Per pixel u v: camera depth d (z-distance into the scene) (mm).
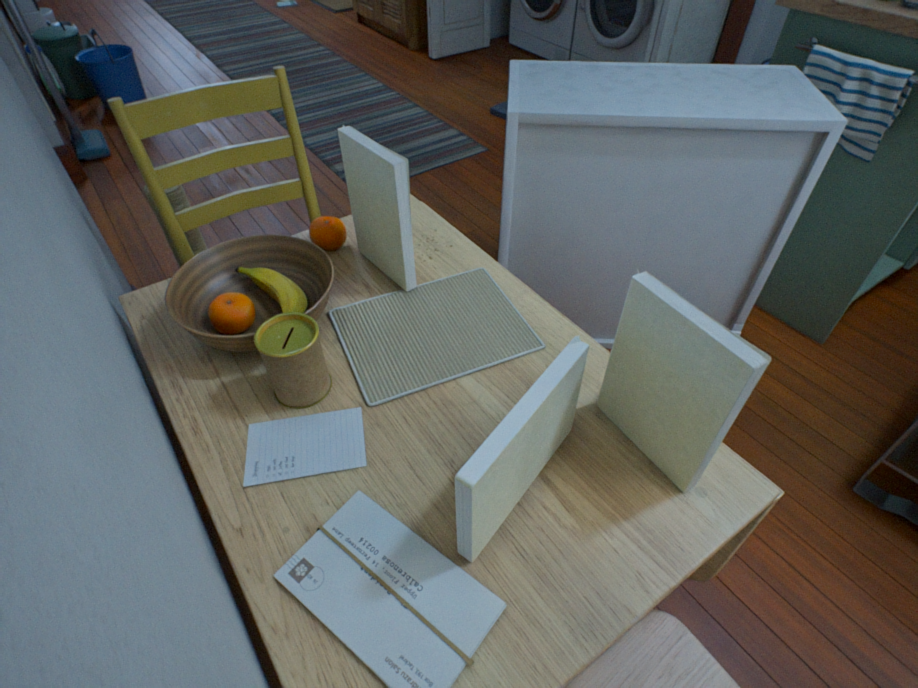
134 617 245
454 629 520
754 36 2369
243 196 1281
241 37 3999
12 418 221
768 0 2271
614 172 1395
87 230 1164
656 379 590
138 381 698
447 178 2597
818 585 1283
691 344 527
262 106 1195
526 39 3733
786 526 1383
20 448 214
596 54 3314
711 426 546
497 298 855
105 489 302
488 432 683
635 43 3070
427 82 3422
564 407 606
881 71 1349
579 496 622
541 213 1496
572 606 539
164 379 746
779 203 1420
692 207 1447
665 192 1423
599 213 1482
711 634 1209
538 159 1387
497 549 579
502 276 899
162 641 267
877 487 1450
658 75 1445
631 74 1451
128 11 4448
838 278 1691
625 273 1616
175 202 1499
